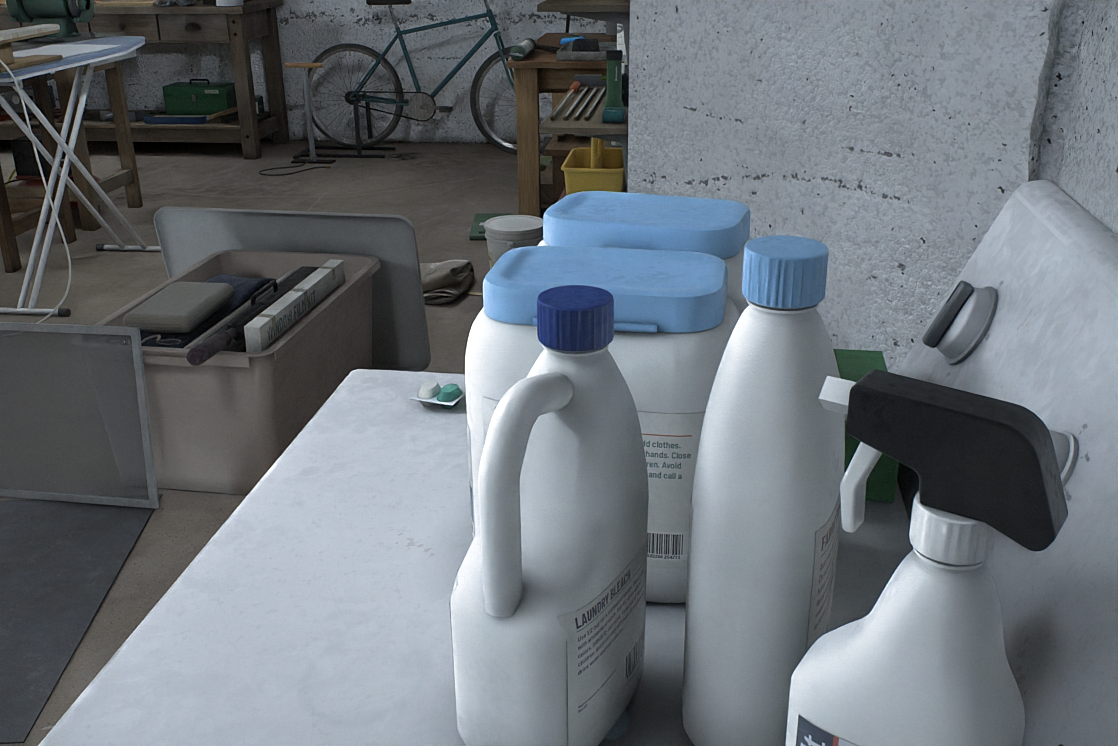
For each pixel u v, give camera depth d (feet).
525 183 14.691
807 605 1.864
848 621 2.434
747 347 1.806
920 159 7.507
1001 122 6.907
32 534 8.559
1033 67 6.635
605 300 1.906
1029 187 3.162
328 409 3.515
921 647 1.493
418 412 3.486
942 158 7.354
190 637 2.406
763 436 1.779
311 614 2.480
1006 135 6.896
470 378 2.406
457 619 1.930
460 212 17.881
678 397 2.273
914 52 7.315
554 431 1.931
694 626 1.945
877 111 7.676
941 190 7.424
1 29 21.591
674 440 2.308
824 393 1.517
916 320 7.854
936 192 7.464
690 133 9.025
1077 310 2.497
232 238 11.216
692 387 2.266
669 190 9.363
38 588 7.865
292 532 2.813
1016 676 2.057
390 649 2.358
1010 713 1.511
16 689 6.832
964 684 1.481
